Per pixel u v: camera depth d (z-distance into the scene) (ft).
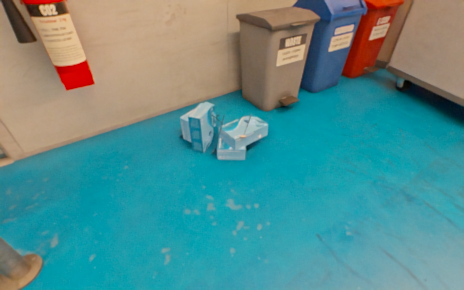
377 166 3.268
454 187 2.966
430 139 3.724
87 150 3.591
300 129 3.968
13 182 3.095
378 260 2.271
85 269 2.227
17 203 2.831
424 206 2.748
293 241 2.431
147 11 3.422
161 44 3.764
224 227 2.564
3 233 2.527
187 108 4.537
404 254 2.315
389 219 2.618
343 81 5.423
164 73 4.032
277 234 2.494
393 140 3.714
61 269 2.230
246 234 2.497
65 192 2.956
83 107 3.586
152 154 3.508
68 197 2.894
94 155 3.500
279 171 3.214
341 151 3.522
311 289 2.080
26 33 2.582
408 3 5.133
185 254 2.334
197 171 3.227
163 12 3.546
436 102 4.630
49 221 2.634
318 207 2.753
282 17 3.585
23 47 2.880
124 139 3.798
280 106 4.542
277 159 3.400
